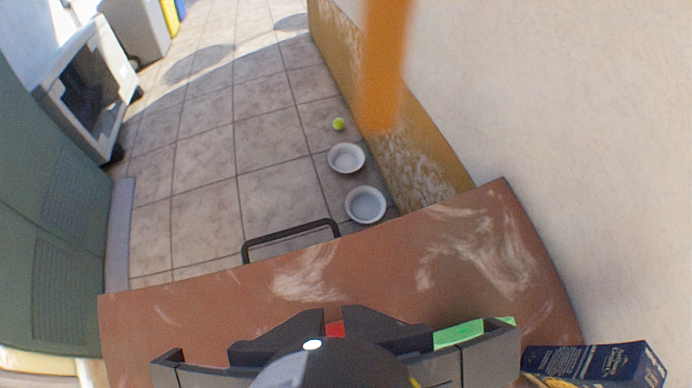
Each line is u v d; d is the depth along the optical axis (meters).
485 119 0.437
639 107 0.148
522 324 0.279
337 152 1.210
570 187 0.282
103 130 1.121
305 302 0.303
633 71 0.141
